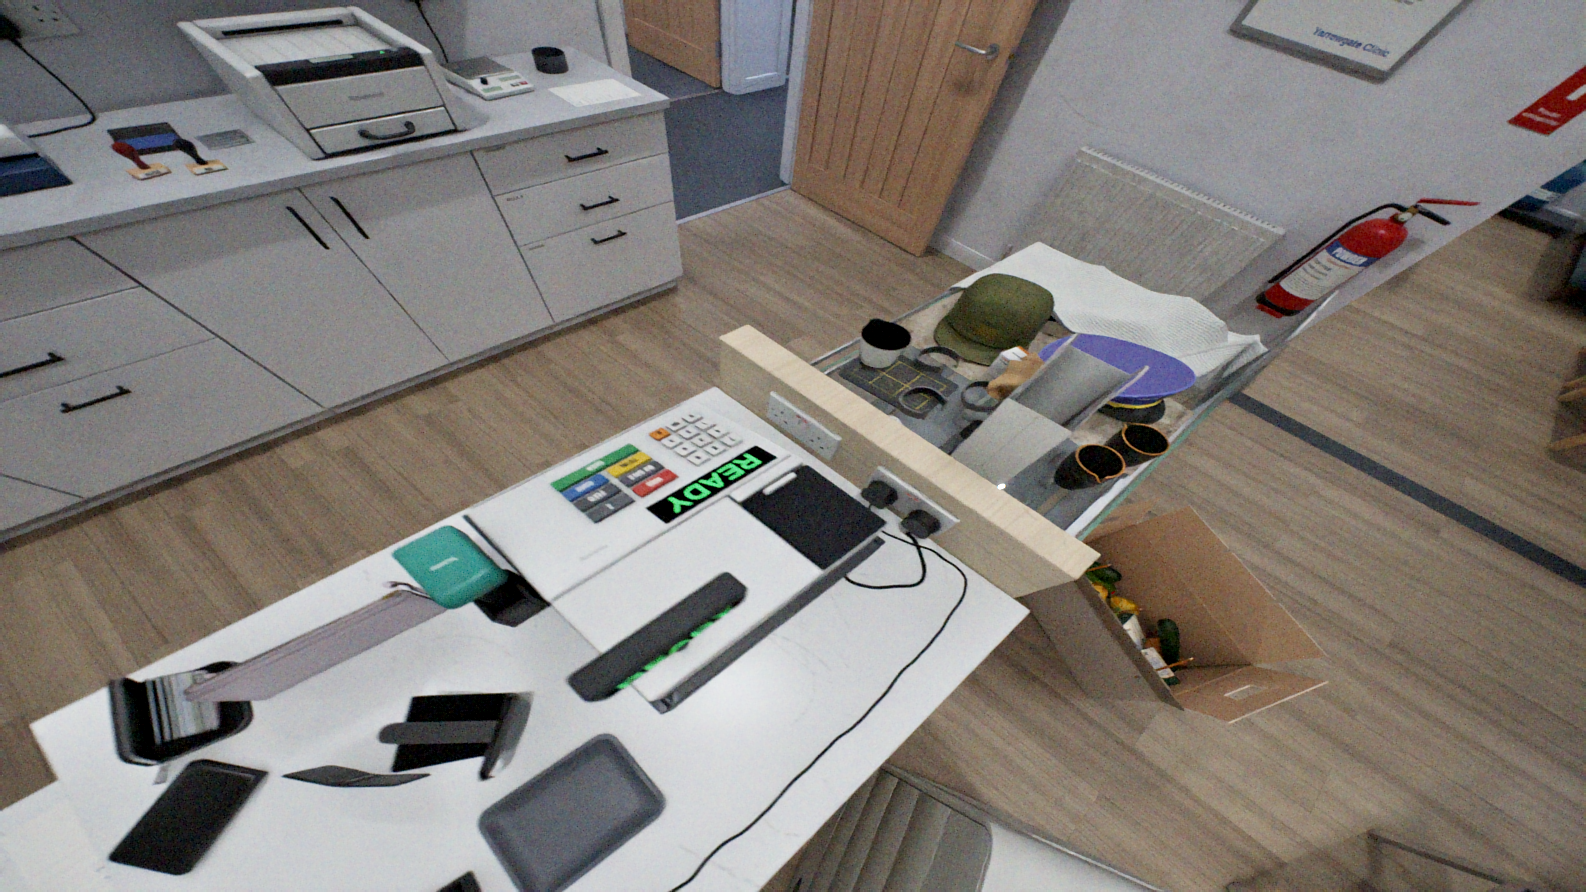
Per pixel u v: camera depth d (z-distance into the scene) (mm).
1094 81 1858
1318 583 1862
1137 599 1655
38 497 1380
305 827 552
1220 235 1871
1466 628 1824
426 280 1575
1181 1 1586
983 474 824
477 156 1394
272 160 1193
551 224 1688
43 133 1149
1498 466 2307
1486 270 3318
